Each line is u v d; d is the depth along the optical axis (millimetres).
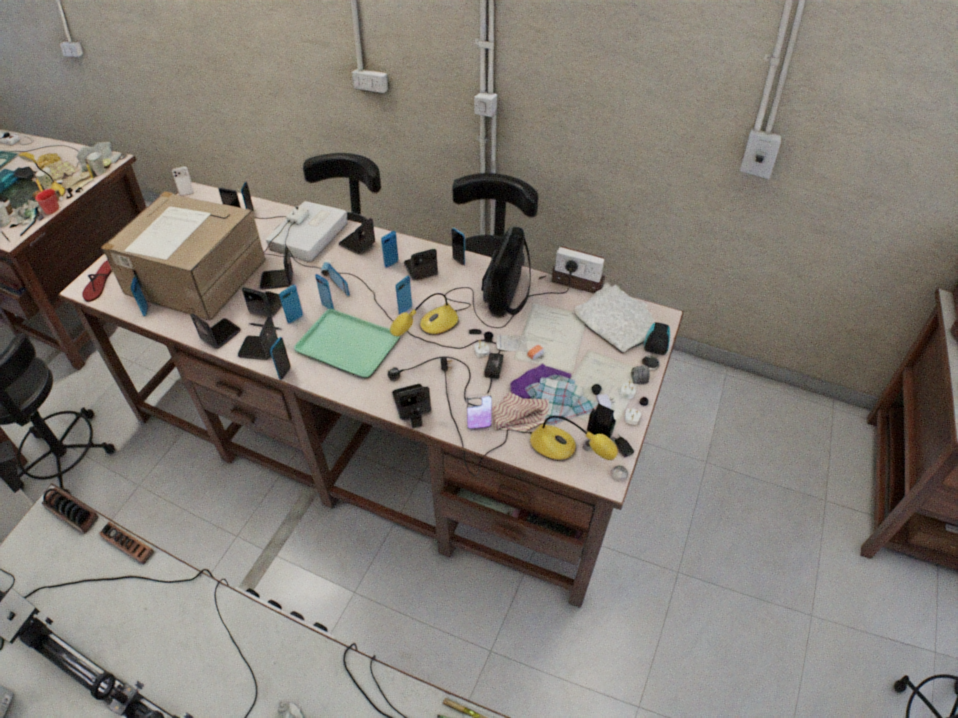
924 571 2603
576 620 2527
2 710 1397
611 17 2464
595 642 2464
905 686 2214
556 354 2303
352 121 3349
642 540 2767
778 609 2530
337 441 3117
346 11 2898
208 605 1667
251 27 3156
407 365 2266
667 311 2458
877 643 2396
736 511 2855
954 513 2273
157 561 1748
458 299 2495
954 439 2045
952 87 2055
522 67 2776
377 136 3356
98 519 1831
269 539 2757
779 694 2287
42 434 2815
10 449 2253
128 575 1708
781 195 2687
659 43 2461
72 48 3688
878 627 2443
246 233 2487
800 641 2429
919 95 2138
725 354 3408
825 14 2106
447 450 2134
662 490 2937
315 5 2933
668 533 2787
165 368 3234
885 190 2456
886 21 2018
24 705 1431
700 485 2953
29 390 2561
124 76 3755
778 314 3108
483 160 3176
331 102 3313
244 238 2483
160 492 2901
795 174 2594
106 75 3810
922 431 2505
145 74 3675
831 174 2521
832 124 2379
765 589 2594
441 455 2159
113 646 1568
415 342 2341
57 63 3906
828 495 2898
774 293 3038
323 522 2821
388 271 2607
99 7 3421
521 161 3122
